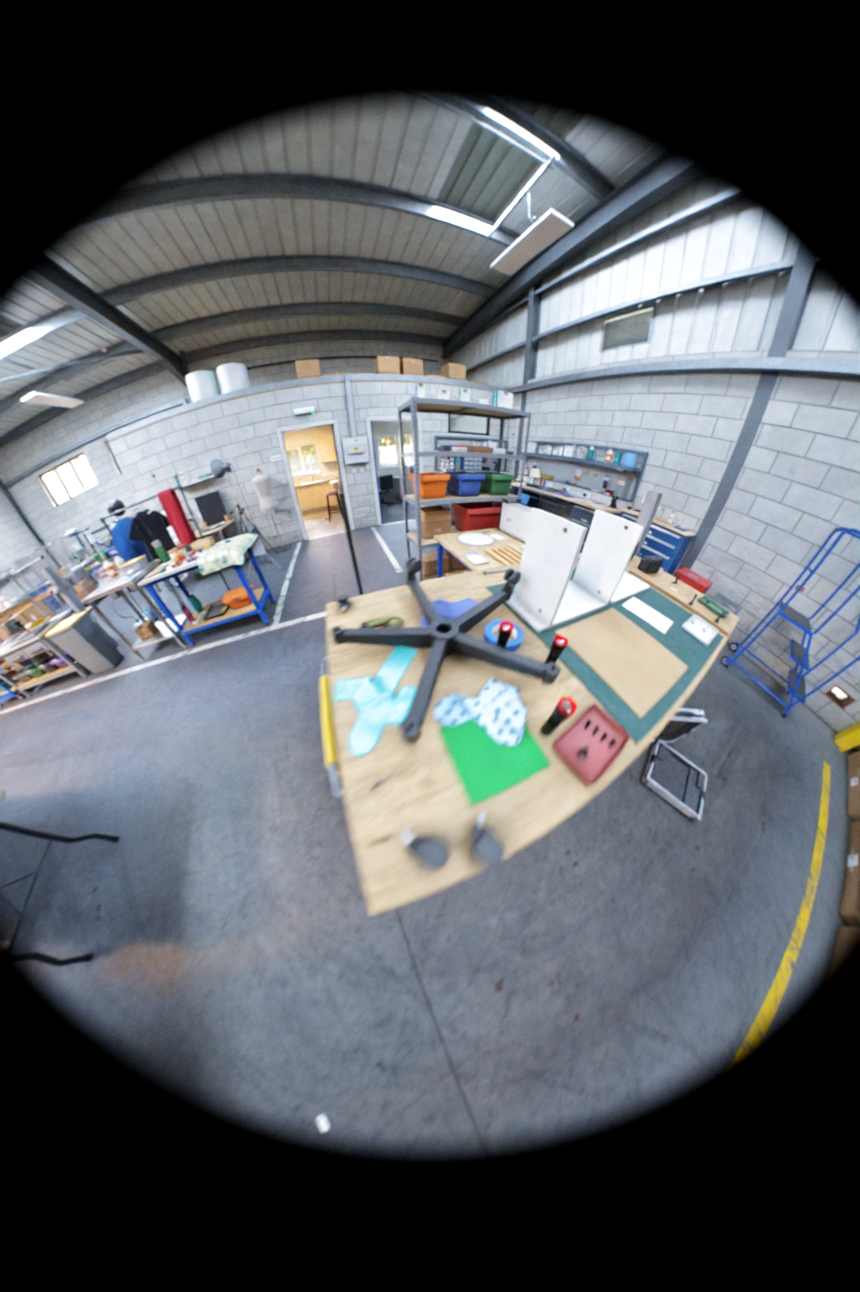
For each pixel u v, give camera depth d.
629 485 2.318
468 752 0.431
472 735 0.459
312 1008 0.302
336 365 4.114
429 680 0.488
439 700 0.534
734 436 1.061
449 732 0.466
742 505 1.232
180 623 1.858
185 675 1.568
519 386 3.164
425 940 0.532
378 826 0.329
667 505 1.982
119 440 1.674
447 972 0.436
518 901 0.624
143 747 1.022
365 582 2.667
